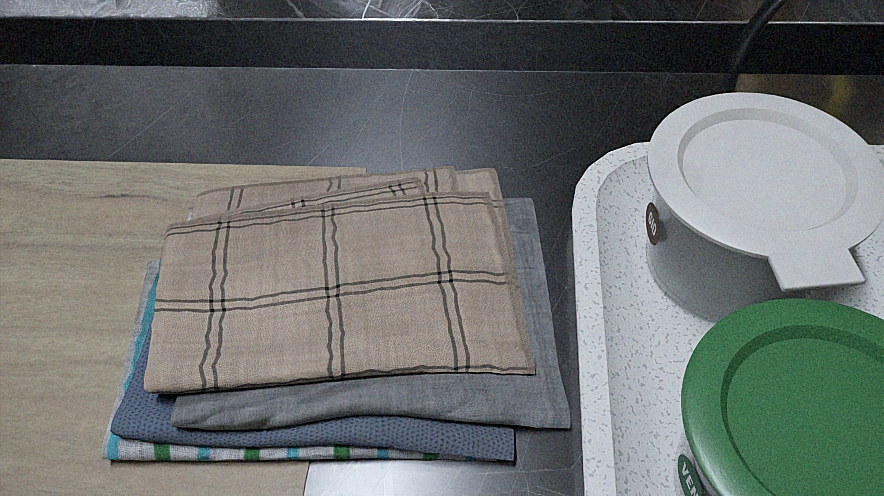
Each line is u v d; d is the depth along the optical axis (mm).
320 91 446
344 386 299
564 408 302
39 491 296
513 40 495
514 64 511
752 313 255
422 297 328
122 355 334
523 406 299
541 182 391
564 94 435
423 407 289
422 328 314
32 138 431
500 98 435
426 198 373
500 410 295
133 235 379
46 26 515
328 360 300
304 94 445
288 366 299
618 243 352
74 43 525
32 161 417
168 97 449
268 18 497
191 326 317
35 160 417
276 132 425
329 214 364
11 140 430
